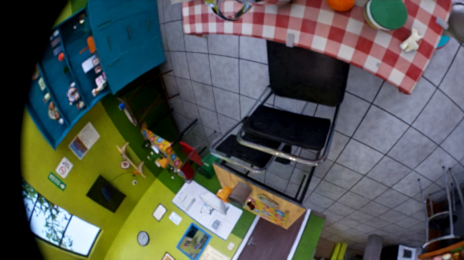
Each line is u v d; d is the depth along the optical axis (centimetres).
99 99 93.9
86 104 77.3
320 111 129.8
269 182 266.9
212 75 148.0
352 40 27.8
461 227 74.4
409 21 17.5
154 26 105.8
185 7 32.7
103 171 135.5
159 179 264.6
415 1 13.1
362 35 25.8
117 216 170.4
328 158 166.1
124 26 70.4
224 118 193.2
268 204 120.3
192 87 174.7
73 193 78.0
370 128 118.1
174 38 124.2
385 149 124.1
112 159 150.3
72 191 76.3
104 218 139.0
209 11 33.0
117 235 166.9
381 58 27.4
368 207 199.1
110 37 62.7
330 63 58.8
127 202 194.5
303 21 29.0
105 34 54.8
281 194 112.9
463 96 53.6
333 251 365.7
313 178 204.3
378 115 106.6
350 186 183.3
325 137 55.7
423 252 217.7
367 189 173.2
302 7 26.3
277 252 229.9
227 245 218.5
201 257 196.6
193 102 196.9
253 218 254.6
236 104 166.1
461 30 14.0
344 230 295.1
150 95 187.2
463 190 91.0
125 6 54.6
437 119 78.8
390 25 14.8
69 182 71.5
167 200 243.1
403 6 11.2
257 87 138.7
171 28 114.2
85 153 98.4
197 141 281.0
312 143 54.7
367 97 101.4
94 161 116.4
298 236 245.8
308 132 58.3
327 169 179.5
